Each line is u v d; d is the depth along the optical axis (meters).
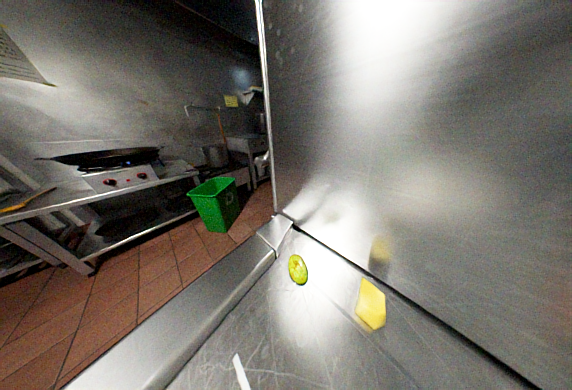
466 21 0.067
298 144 0.162
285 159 0.188
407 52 0.081
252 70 2.194
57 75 1.093
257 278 0.158
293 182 0.194
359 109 0.106
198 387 0.101
